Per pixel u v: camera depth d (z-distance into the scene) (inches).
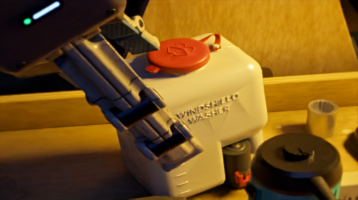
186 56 29.69
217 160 32.12
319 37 38.19
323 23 37.67
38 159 35.68
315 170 23.71
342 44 38.63
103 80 14.56
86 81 14.65
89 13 13.00
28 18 12.45
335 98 38.53
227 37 37.56
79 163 35.43
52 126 37.58
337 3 37.01
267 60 38.74
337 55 39.04
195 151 17.91
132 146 31.71
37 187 34.08
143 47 27.78
